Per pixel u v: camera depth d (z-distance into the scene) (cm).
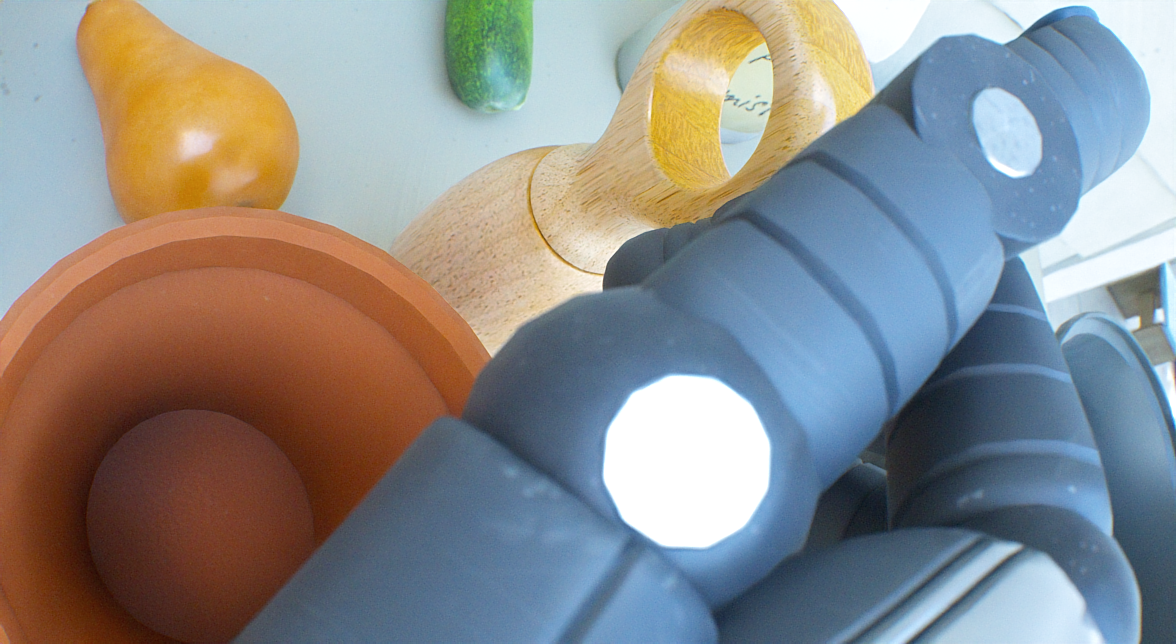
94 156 26.3
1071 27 8.4
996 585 5.1
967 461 6.9
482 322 23.6
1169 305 242.7
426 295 18.7
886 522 13.8
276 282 19.3
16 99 24.9
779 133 14.8
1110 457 45.2
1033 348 7.9
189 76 22.8
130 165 22.2
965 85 7.3
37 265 24.3
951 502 6.7
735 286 6.4
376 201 32.2
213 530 24.7
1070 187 7.3
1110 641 5.0
